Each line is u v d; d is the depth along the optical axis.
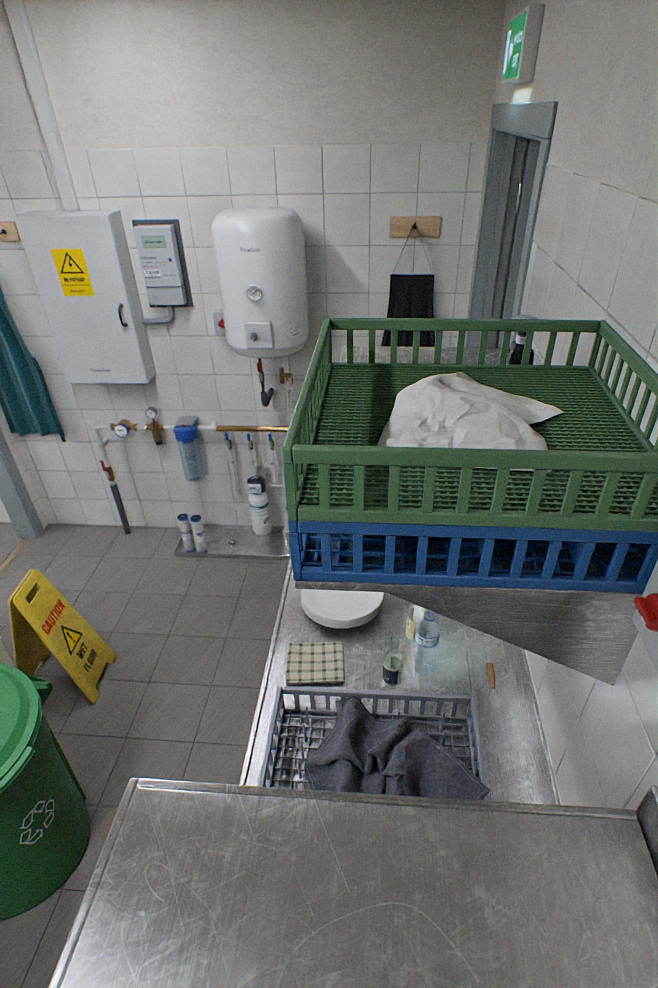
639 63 0.883
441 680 1.556
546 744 1.227
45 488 3.502
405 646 1.656
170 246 2.508
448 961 0.536
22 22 2.098
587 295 1.066
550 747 1.200
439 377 0.890
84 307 2.643
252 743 1.404
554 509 0.676
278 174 2.363
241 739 2.397
